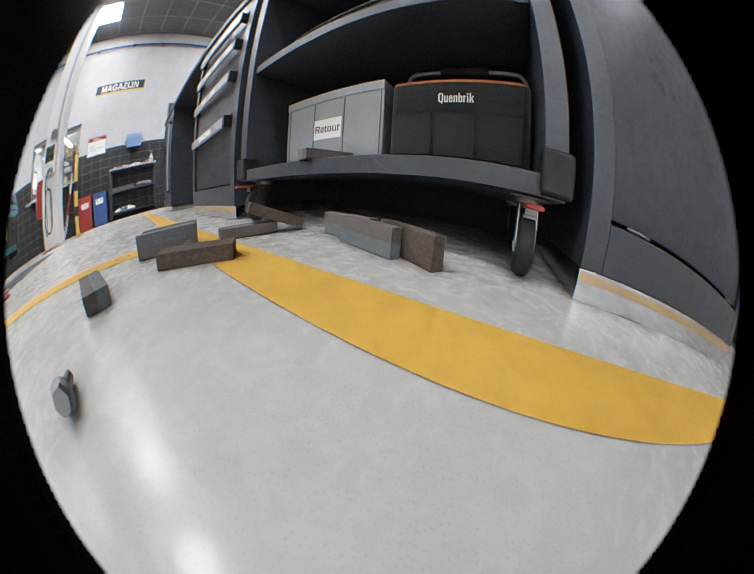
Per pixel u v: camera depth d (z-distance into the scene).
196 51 2.601
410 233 0.363
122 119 1.844
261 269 0.301
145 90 2.033
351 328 0.190
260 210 0.497
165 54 1.984
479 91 0.380
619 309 0.223
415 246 0.356
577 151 0.271
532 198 0.319
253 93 0.588
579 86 0.201
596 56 0.123
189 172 1.637
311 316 0.202
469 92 0.393
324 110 0.607
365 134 0.564
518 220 0.340
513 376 0.139
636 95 0.101
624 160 0.168
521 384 0.131
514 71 0.426
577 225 0.283
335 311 0.213
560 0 0.122
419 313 0.220
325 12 0.631
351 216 0.463
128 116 1.948
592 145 0.199
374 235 0.394
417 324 0.202
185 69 2.624
